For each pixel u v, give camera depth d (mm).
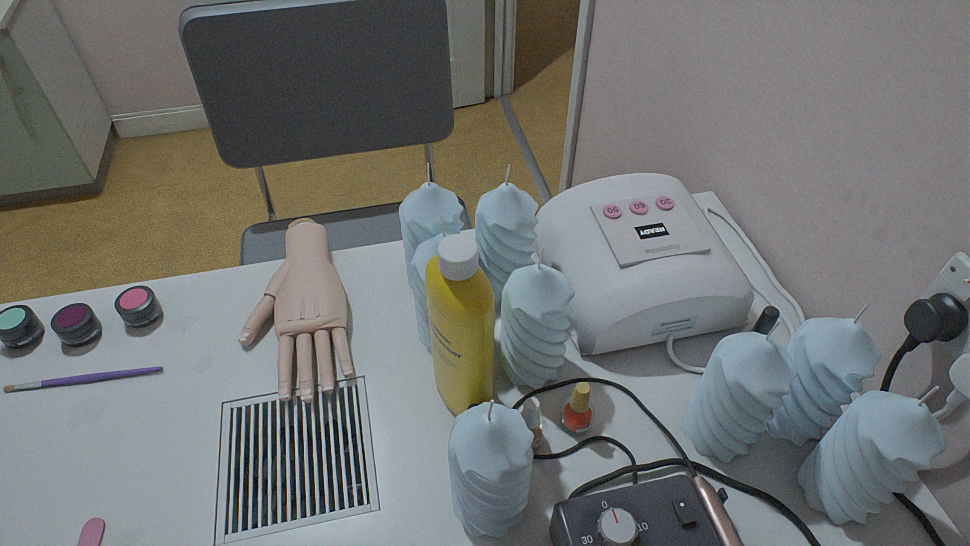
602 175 1301
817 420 588
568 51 2642
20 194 2006
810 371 559
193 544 568
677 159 976
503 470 480
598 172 1321
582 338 683
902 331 598
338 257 806
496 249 686
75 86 1963
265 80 1087
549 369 661
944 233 536
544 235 765
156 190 2063
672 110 966
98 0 1928
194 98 2221
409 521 580
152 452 628
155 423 650
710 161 883
